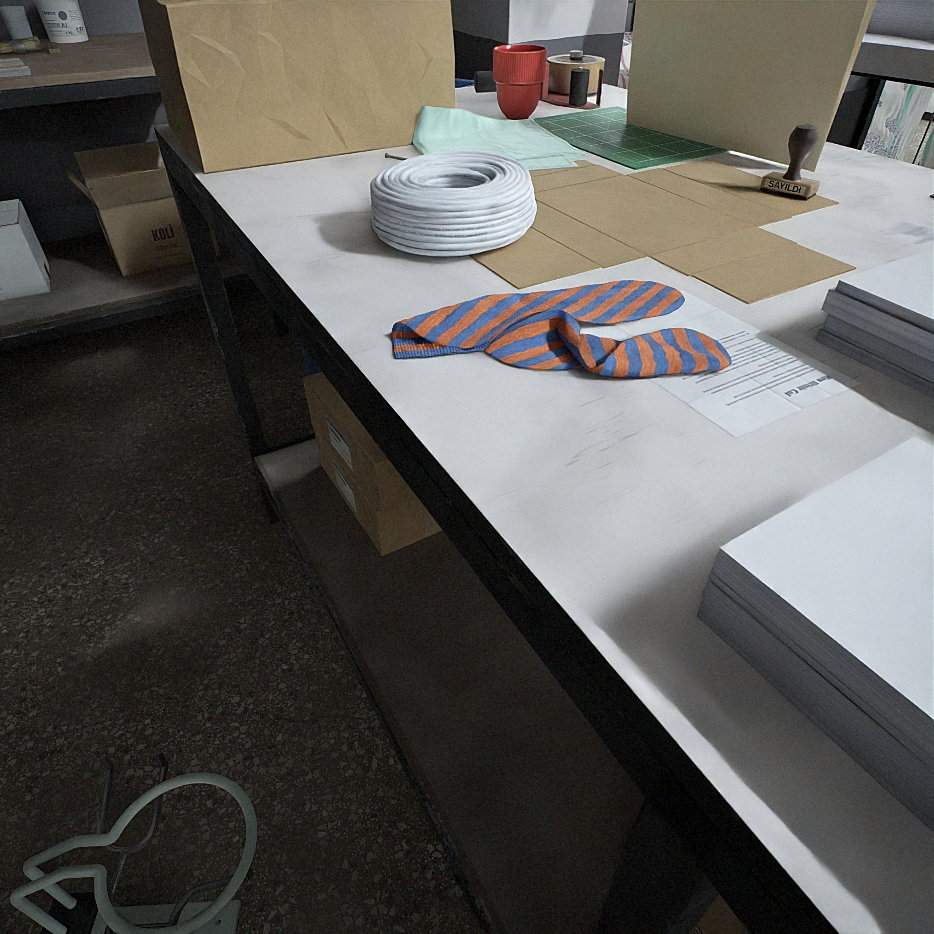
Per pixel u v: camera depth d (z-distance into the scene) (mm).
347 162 896
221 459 1820
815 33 774
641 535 353
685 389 461
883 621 252
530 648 1089
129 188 2024
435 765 939
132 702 1257
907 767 237
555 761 943
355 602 1164
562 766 937
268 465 1457
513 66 1007
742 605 282
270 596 1451
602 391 461
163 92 975
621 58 2225
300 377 2143
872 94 2253
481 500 375
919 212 733
